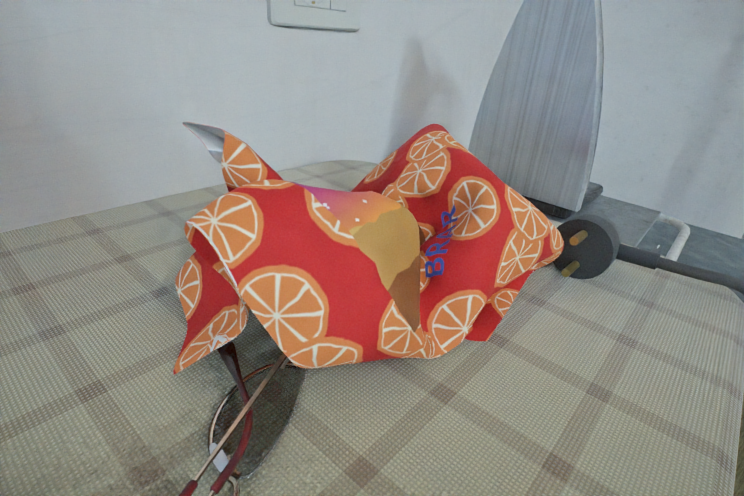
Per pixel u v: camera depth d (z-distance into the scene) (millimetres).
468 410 153
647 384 172
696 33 798
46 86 281
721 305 232
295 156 466
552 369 176
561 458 138
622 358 185
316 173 385
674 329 208
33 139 286
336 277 140
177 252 239
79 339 170
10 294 193
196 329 172
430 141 218
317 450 134
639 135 913
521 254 193
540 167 354
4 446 126
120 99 317
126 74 314
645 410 159
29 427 132
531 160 357
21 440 128
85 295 196
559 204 353
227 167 171
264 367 159
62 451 126
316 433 140
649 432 150
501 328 199
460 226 189
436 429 145
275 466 128
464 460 135
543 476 131
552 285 238
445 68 617
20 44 263
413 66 561
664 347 194
